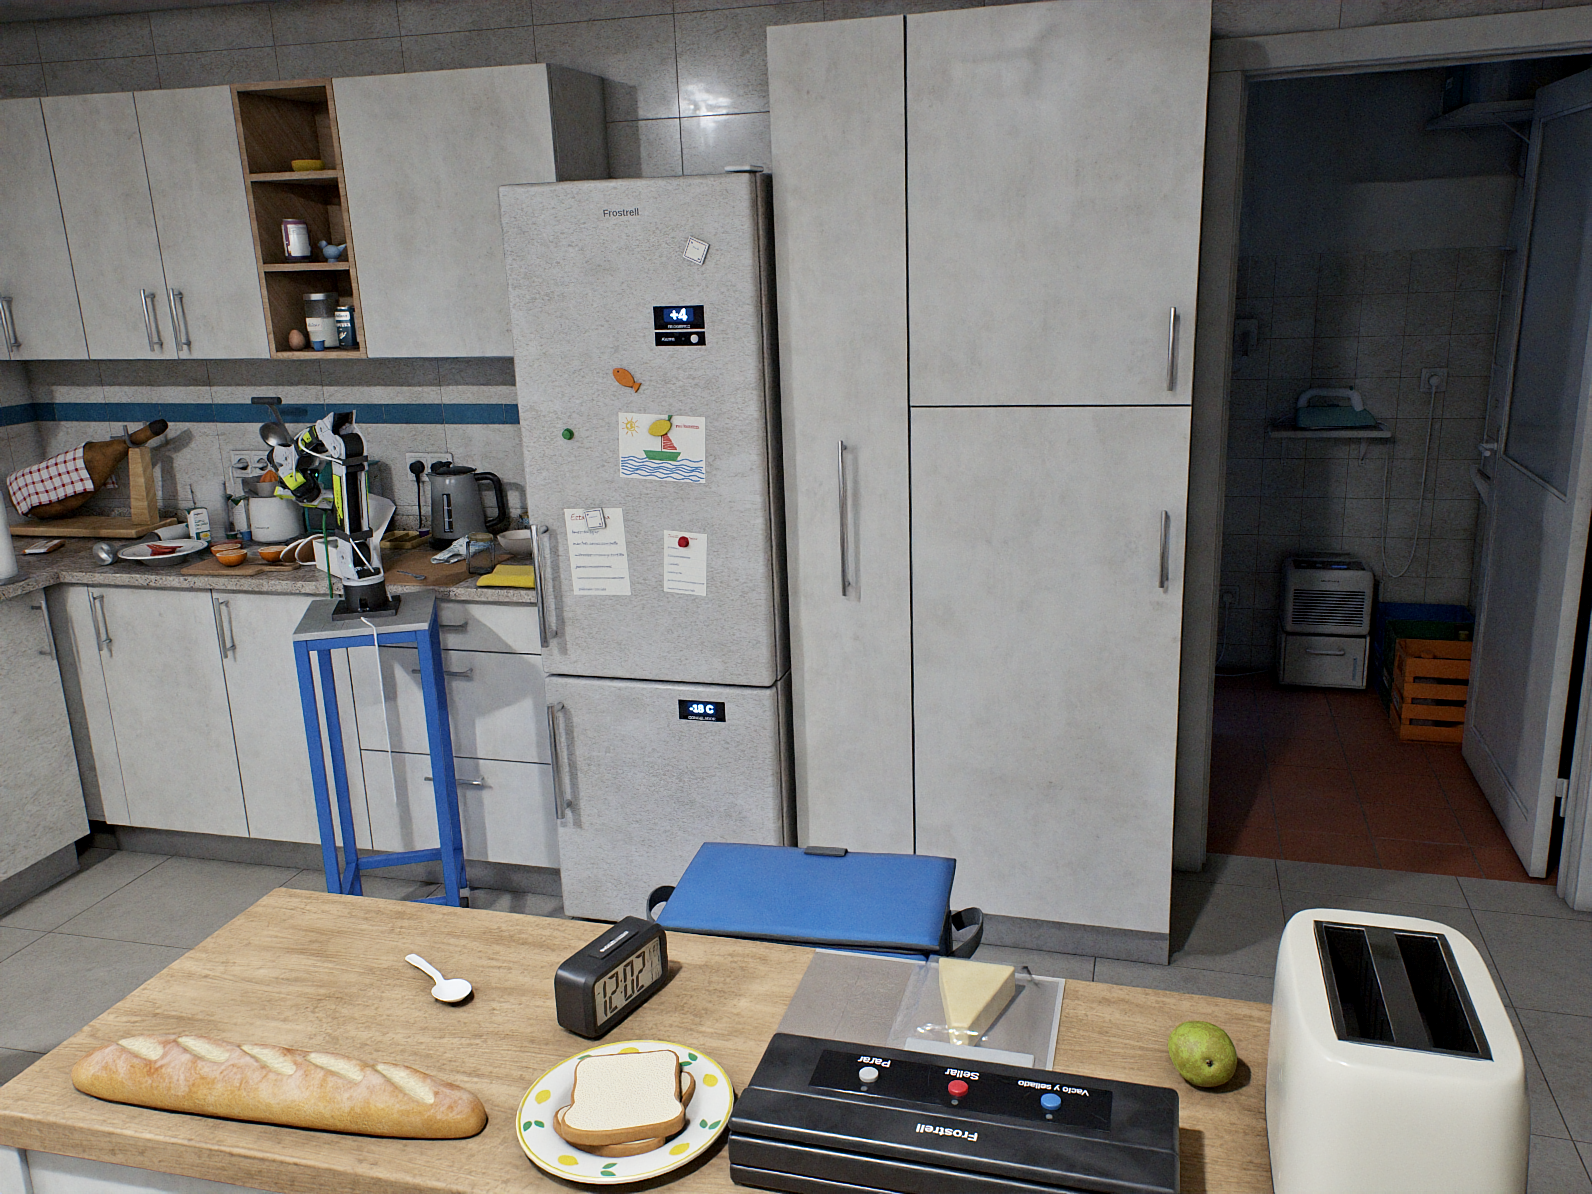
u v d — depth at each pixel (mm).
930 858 1719
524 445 3044
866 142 2746
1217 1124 1179
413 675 3419
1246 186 4747
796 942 1546
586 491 3031
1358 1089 949
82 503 4102
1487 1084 930
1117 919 3049
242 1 3640
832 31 2707
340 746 3274
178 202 3526
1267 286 4812
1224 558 5109
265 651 3530
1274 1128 1088
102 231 3615
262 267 3508
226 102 3409
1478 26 2882
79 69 3878
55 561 3730
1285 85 4631
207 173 3479
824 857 1731
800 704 3131
